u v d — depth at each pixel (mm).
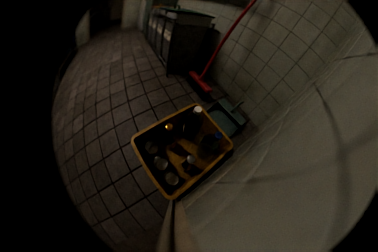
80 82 314
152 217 288
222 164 493
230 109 806
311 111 167
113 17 1146
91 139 293
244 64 754
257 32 553
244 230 56
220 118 810
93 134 315
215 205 140
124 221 182
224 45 782
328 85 154
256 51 637
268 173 129
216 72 986
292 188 68
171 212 194
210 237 63
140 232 191
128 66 700
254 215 69
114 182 284
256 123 919
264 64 647
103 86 482
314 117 136
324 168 52
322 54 336
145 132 397
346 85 79
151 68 806
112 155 351
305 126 146
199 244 55
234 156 460
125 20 996
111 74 567
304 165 80
